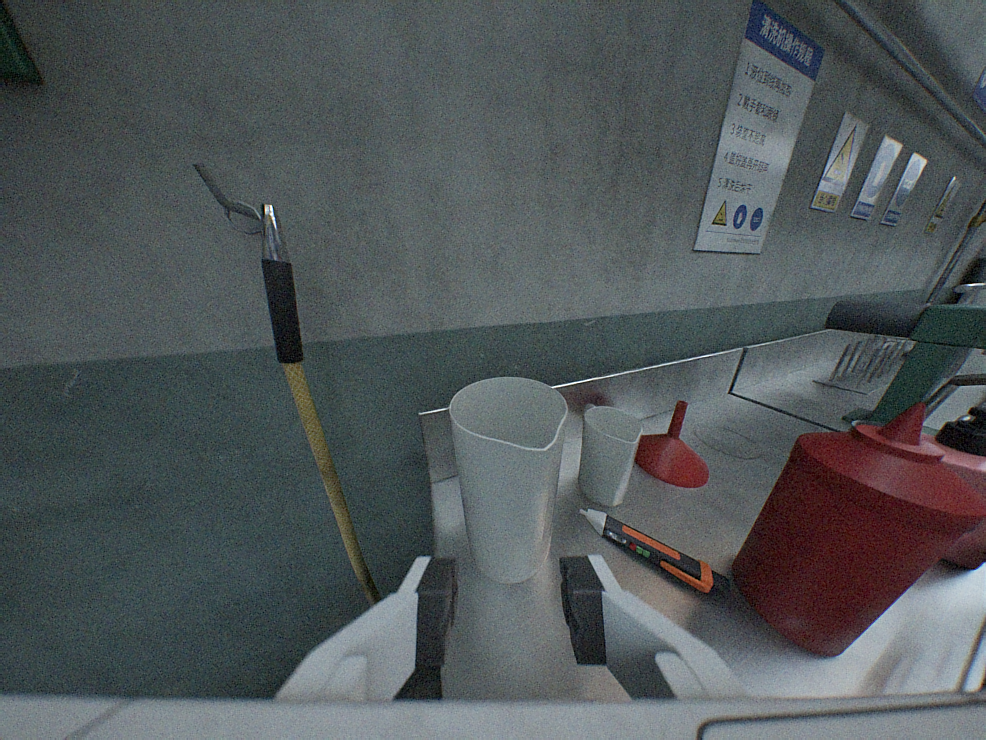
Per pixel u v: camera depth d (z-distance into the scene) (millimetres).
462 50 283
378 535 468
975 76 764
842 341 852
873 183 724
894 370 774
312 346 325
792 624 198
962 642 196
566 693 180
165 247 248
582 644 60
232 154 245
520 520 314
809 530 181
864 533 157
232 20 219
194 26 212
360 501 429
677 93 399
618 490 355
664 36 362
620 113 375
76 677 351
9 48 179
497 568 261
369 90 266
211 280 269
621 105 372
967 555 243
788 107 495
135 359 267
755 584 220
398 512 467
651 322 557
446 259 351
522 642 207
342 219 293
